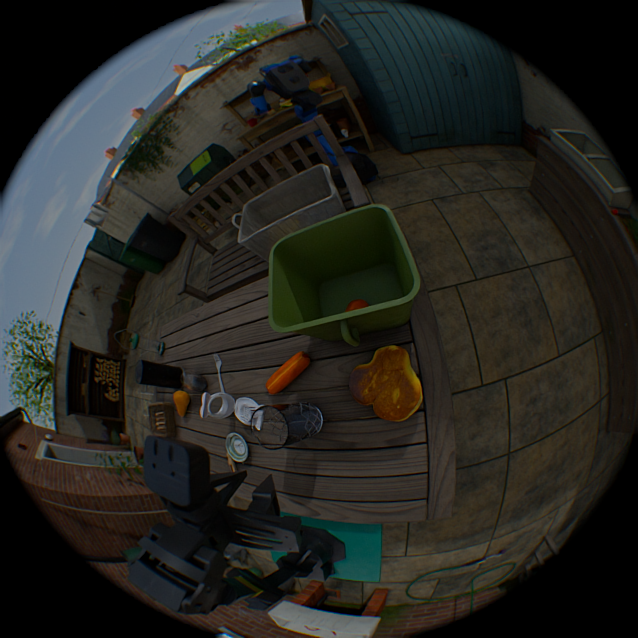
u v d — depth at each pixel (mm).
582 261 518
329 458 415
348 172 801
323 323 312
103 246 2699
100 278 3108
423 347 407
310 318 477
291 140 790
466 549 400
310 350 524
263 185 1042
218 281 1306
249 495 461
